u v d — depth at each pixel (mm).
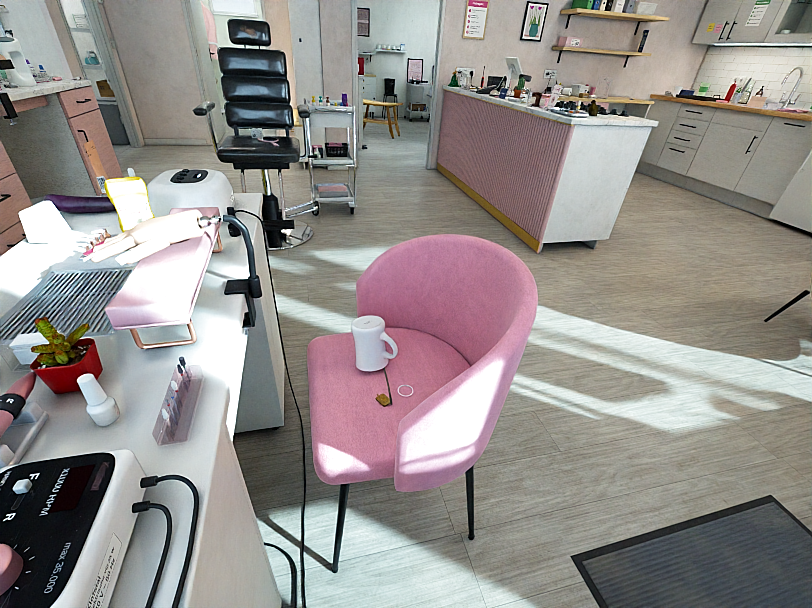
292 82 4949
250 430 1343
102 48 4210
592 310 2200
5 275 730
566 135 2380
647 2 4223
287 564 1040
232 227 914
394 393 935
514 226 3069
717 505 1250
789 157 3530
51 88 2193
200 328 629
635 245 3039
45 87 2165
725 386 1727
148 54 4464
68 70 3420
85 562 289
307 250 2645
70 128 2379
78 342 517
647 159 4971
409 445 691
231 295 715
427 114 8362
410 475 757
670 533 1163
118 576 335
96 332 606
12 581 271
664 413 1571
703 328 2108
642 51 4507
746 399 1665
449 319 1096
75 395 499
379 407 896
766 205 3794
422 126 7424
